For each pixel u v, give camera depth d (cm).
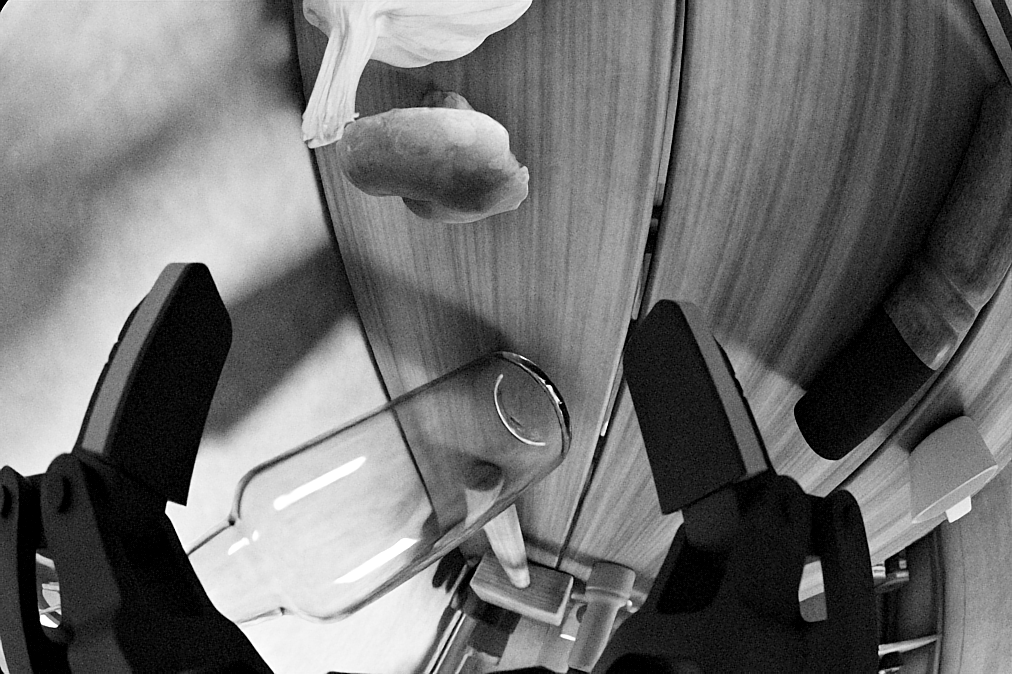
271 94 11.4
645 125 8.9
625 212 10.9
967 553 35.9
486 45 8.8
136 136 6.7
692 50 7.0
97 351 7.2
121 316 8.1
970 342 6.5
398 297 17.7
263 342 15.3
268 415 16.3
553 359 16.3
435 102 9.0
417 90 10.5
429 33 6.2
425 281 16.2
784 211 8.6
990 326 5.6
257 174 12.5
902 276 7.4
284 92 12.0
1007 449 6.2
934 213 5.7
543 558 37.2
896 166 5.8
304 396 18.7
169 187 8.8
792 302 10.2
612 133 9.4
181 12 5.6
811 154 7.2
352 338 21.7
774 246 9.4
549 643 51.2
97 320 7.1
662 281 11.9
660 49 7.3
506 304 15.3
